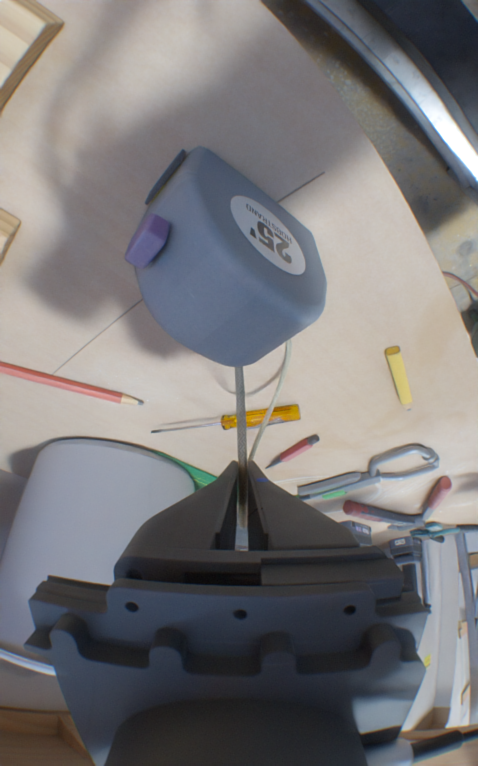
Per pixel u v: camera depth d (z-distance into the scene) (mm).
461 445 395
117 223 174
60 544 295
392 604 58
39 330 241
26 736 290
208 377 285
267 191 159
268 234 132
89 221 172
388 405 316
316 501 570
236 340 130
